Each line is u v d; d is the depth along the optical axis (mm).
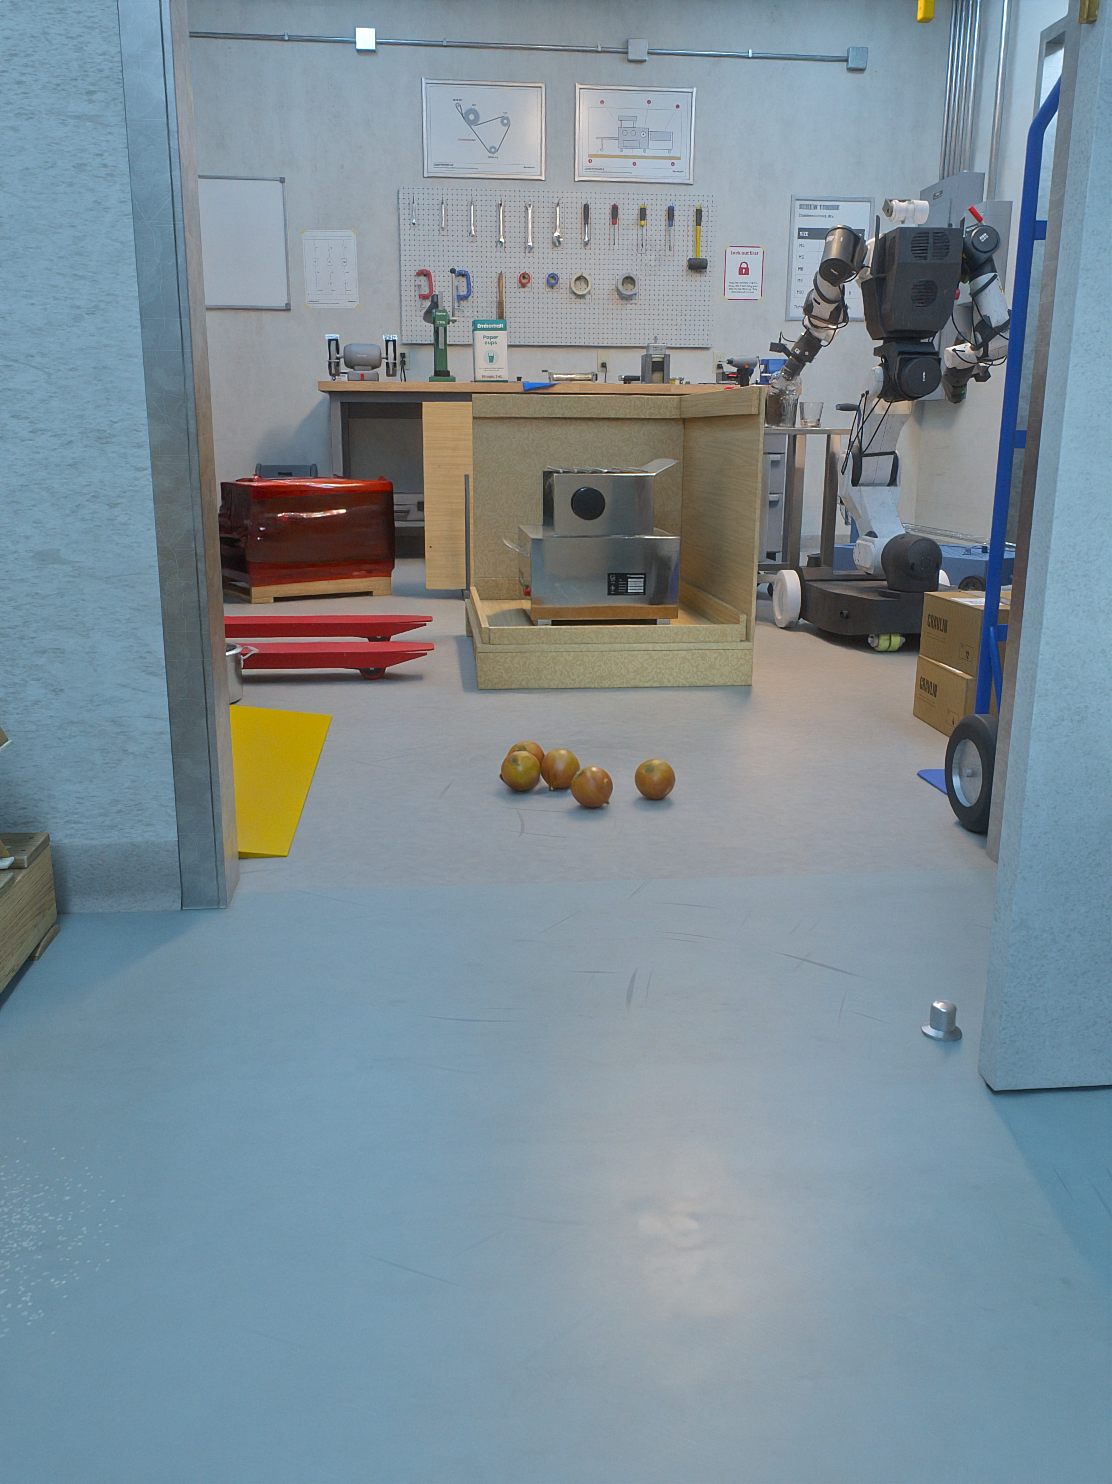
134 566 1609
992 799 1931
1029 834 1172
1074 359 1065
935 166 6654
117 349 1543
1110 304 1057
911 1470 793
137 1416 833
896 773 2434
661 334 6697
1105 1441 817
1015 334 2011
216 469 6654
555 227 6507
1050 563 1108
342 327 6543
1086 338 1062
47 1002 1437
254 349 6525
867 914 1715
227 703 1759
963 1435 821
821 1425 828
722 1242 1016
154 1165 1118
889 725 2839
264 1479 783
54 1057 1310
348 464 6636
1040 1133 1178
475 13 6242
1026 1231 1032
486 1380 866
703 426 3739
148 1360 883
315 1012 1416
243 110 6242
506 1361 884
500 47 6278
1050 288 1723
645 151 6480
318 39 6179
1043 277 1741
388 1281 967
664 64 6391
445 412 4854
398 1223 1038
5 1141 1155
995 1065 1233
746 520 3261
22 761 1656
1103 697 1145
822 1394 855
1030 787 1160
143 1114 1202
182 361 1544
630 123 6439
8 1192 1077
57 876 1696
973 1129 1184
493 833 2054
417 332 6565
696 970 1532
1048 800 1165
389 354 5977
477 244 6488
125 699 1650
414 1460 798
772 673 3453
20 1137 1161
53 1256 994
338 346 6088
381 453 6722
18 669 1626
